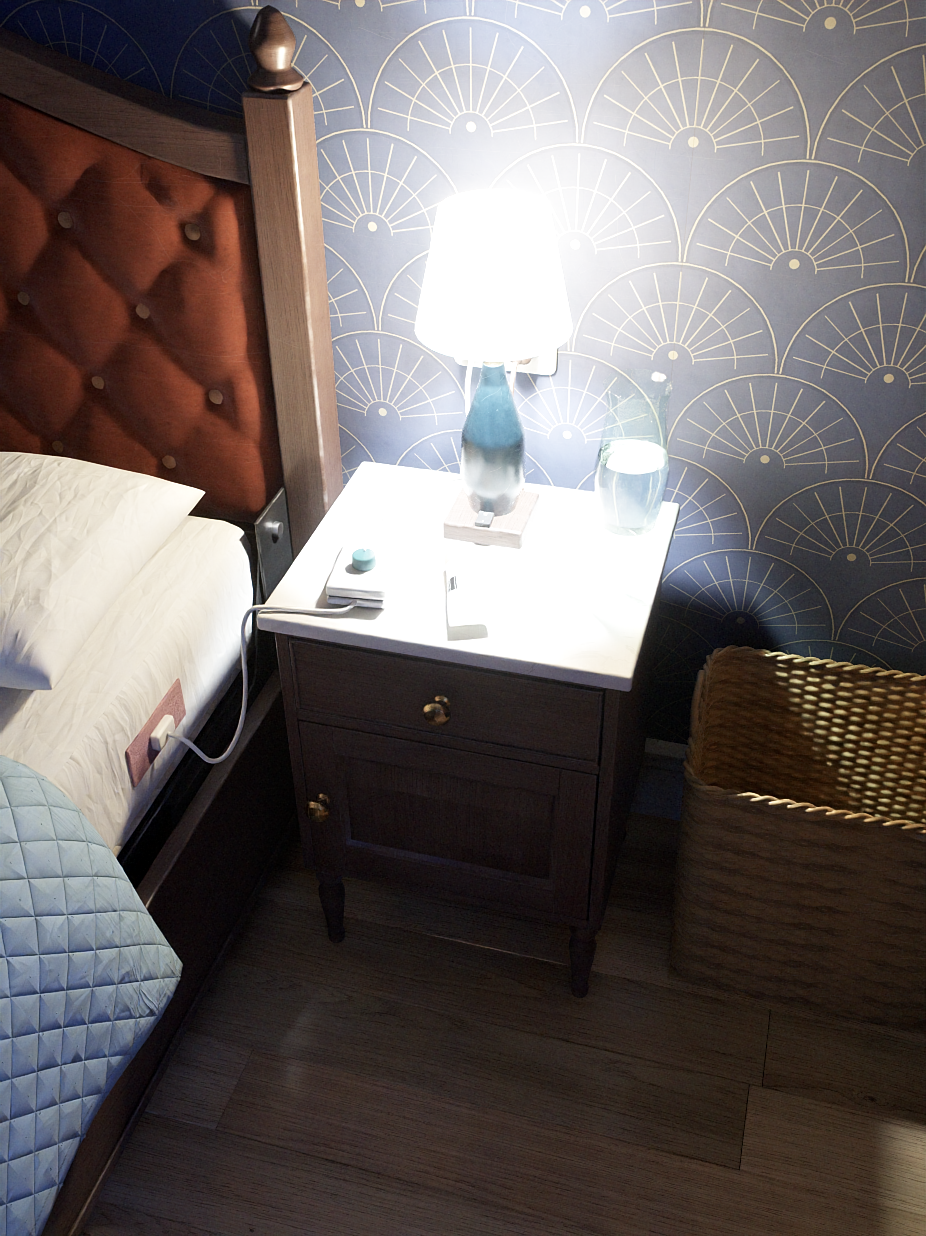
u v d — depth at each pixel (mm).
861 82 1371
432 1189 1575
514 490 1586
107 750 1449
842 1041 1736
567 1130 1636
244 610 1765
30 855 1220
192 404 1739
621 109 1457
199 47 1551
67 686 1464
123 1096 1529
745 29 1372
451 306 1404
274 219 1545
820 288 1514
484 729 1520
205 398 1739
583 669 1407
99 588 1485
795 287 1522
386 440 1813
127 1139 1545
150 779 1561
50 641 1396
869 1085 1681
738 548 1757
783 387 1600
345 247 1654
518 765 1539
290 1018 1778
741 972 1765
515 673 1455
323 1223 1543
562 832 1586
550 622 1475
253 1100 1677
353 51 1502
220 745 1729
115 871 1324
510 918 1915
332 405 1738
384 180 1586
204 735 1739
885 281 1488
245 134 1492
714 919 1714
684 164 1473
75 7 1565
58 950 1209
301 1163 1605
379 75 1511
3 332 1760
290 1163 1605
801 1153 1606
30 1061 1167
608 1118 1649
